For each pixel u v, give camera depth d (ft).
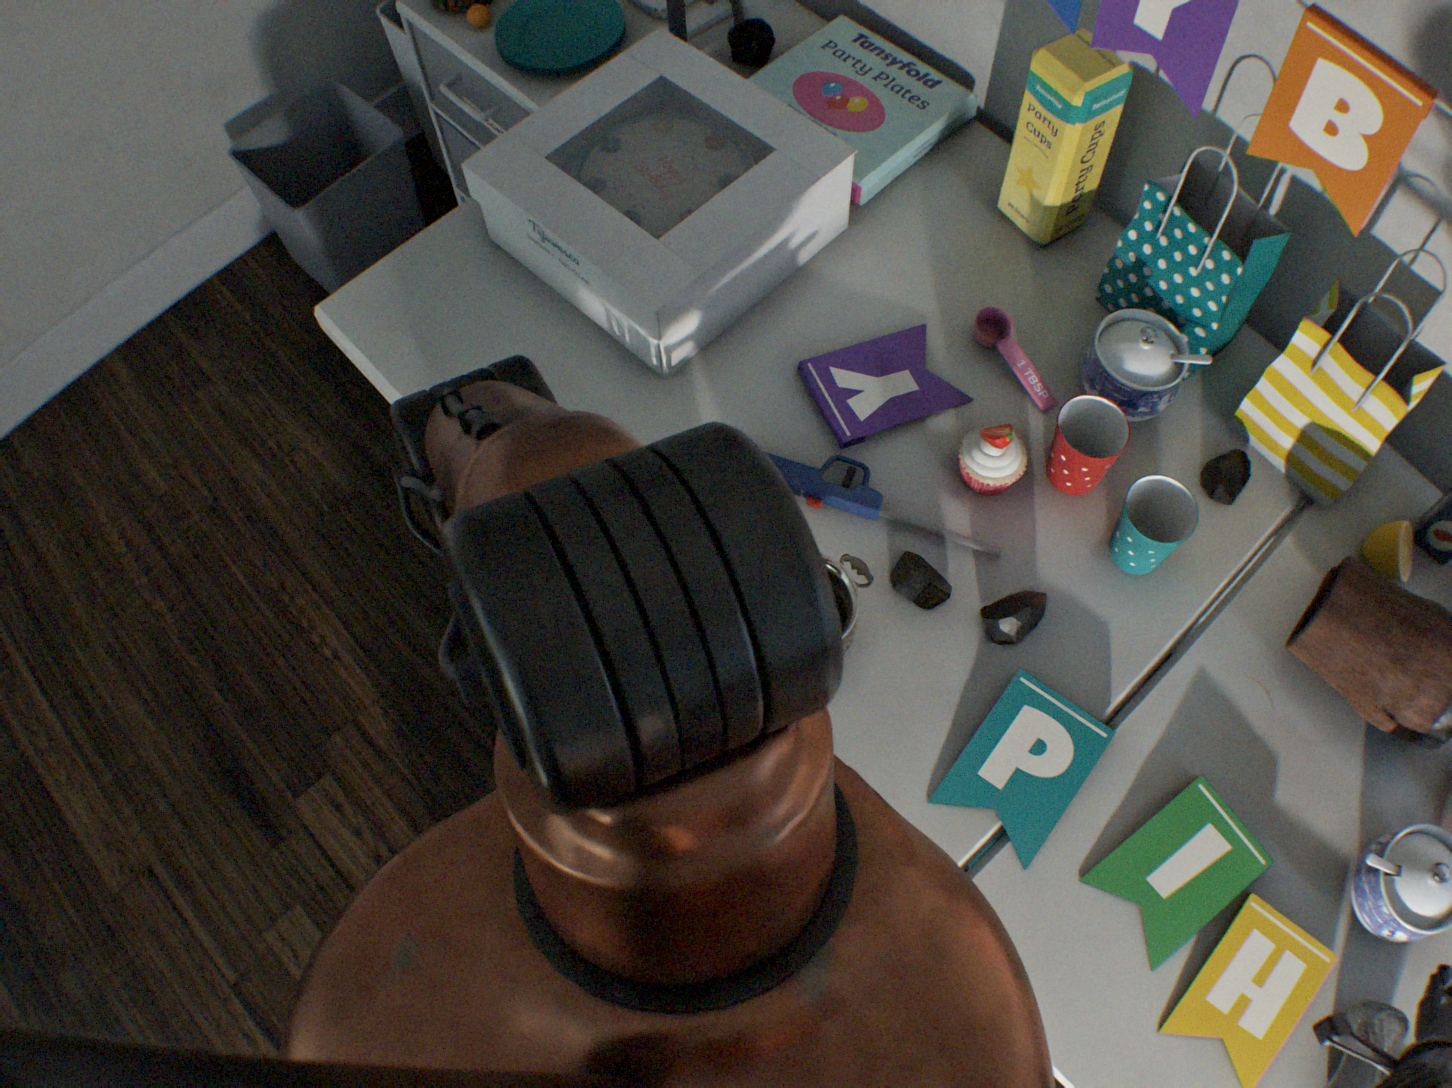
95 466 6.761
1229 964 3.110
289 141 6.718
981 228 4.252
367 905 1.703
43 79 5.467
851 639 3.384
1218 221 3.689
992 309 3.981
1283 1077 2.991
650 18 5.162
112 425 6.881
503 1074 0.825
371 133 6.758
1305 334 3.335
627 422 3.935
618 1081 1.392
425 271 4.234
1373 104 2.237
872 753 3.445
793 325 4.082
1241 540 3.698
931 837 3.336
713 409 3.947
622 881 1.368
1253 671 3.510
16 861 5.742
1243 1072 2.997
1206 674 3.512
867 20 4.687
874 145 4.265
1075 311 4.088
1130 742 3.432
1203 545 3.694
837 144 3.891
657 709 1.188
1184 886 3.216
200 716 6.079
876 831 1.725
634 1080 1.544
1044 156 3.830
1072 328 4.057
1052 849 3.307
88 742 6.024
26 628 6.319
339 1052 1.577
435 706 6.080
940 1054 1.556
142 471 6.732
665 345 3.838
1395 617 3.134
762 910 1.476
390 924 1.672
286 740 6.016
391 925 1.671
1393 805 3.307
